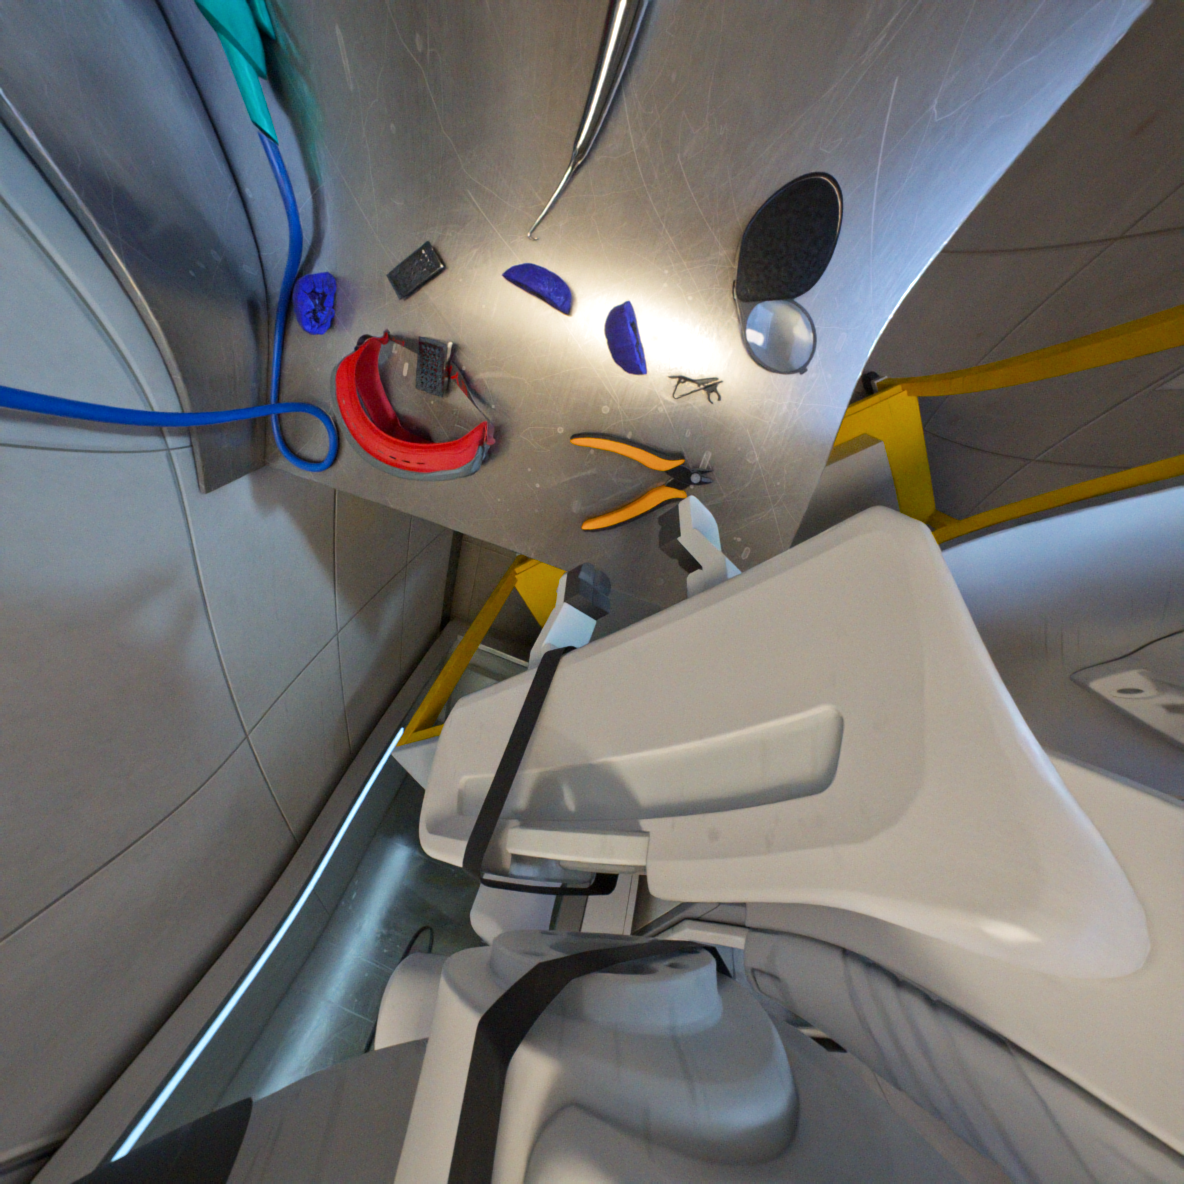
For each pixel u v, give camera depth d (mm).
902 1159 60
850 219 219
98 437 264
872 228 220
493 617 1045
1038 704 374
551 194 247
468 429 363
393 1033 343
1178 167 723
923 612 56
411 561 1070
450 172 251
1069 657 344
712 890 67
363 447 313
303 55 248
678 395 312
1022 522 299
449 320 316
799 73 204
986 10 196
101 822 360
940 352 827
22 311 238
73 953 405
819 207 209
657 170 227
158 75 260
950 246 757
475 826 121
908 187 212
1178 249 755
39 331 242
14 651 272
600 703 118
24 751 298
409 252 287
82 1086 504
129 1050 537
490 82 227
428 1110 62
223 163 282
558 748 124
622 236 255
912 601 59
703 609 103
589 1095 51
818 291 239
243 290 305
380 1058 119
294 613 622
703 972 73
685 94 212
